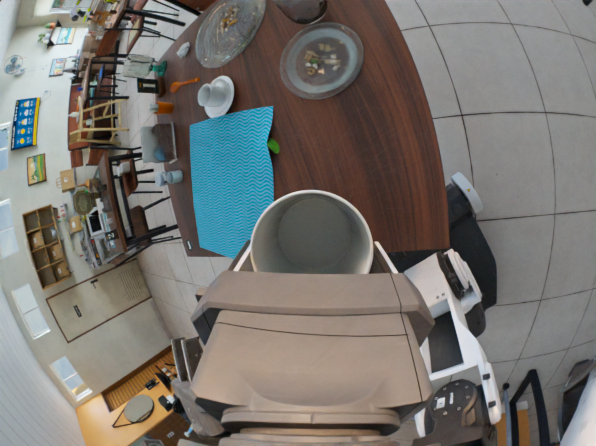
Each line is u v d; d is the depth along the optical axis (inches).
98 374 82.93
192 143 21.62
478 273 30.10
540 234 26.07
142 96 76.33
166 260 99.44
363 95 12.49
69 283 82.19
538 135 21.62
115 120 101.97
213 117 18.43
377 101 12.21
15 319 38.16
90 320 90.74
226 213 21.72
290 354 2.58
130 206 111.28
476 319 25.87
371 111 12.63
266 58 14.66
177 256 90.84
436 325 16.50
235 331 2.89
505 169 27.83
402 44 9.92
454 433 7.20
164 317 136.78
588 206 16.95
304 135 15.41
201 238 25.38
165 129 21.95
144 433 58.80
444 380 44.73
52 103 60.58
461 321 14.07
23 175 51.60
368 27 10.39
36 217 63.27
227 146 19.19
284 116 15.67
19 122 38.22
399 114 11.84
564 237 22.38
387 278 3.79
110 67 85.54
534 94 19.09
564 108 15.41
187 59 18.79
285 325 3.03
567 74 11.28
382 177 13.69
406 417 2.17
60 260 73.24
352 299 3.37
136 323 121.99
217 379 2.16
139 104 79.22
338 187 15.40
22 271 50.80
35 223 62.57
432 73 29.21
